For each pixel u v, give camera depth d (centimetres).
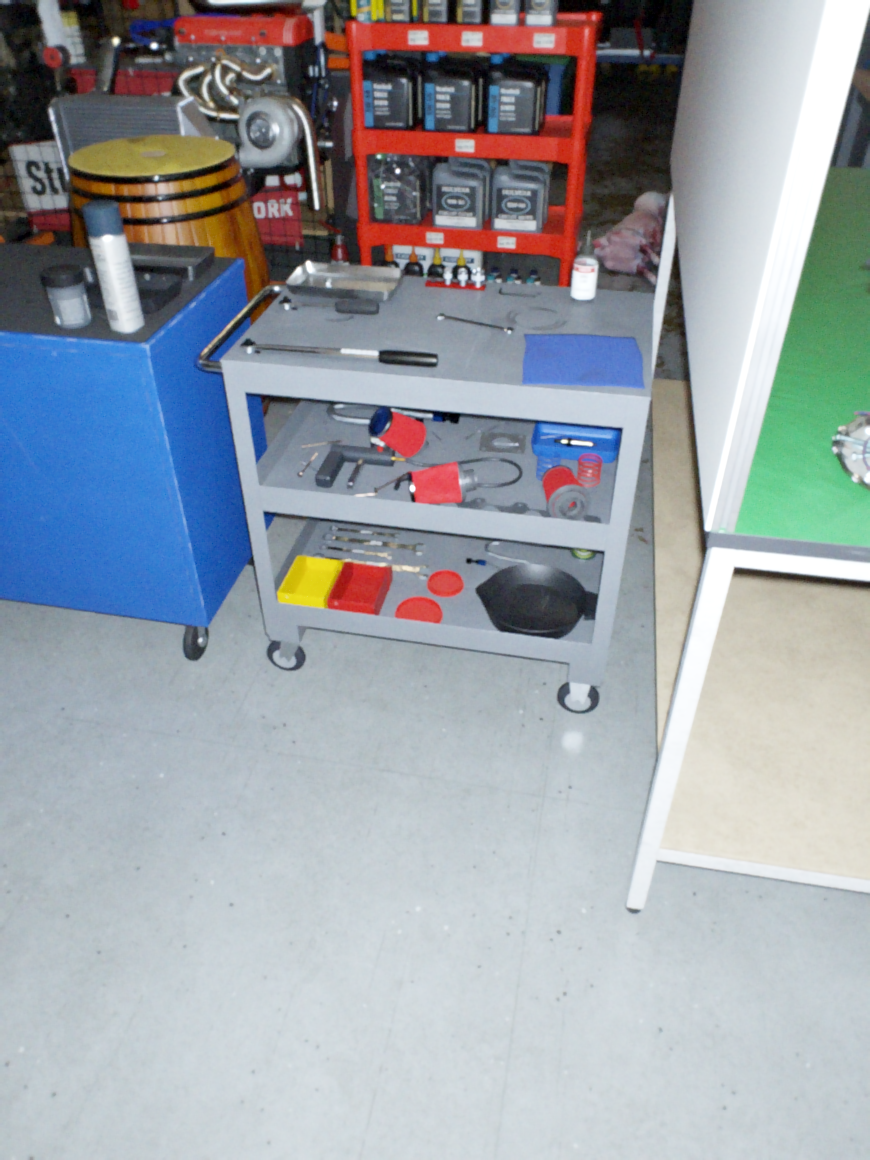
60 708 214.0
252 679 221.3
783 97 93.2
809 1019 154.9
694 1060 149.7
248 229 283.9
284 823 187.6
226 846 183.3
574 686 204.6
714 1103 144.4
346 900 173.4
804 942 166.0
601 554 227.9
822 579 214.8
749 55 121.6
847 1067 148.6
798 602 208.1
